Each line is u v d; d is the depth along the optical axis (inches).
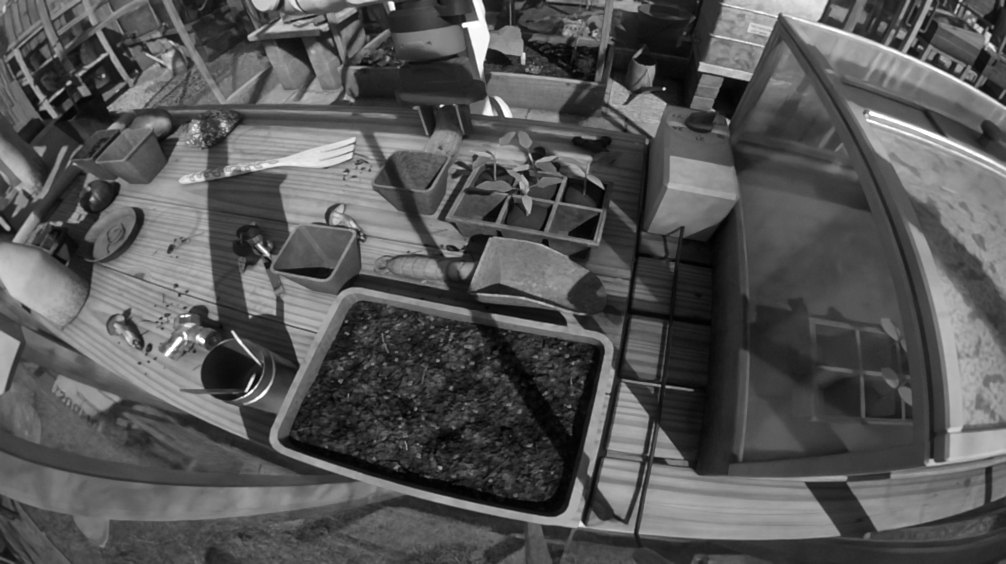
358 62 73.20
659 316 17.10
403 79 19.72
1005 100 83.89
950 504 9.97
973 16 160.04
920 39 79.64
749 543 18.71
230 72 72.00
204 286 17.51
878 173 7.16
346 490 16.04
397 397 12.62
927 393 4.65
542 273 16.77
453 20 17.14
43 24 25.82
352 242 15.95
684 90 79.92
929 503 10.38
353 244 16.26
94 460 5.14
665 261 18.22
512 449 11.68
